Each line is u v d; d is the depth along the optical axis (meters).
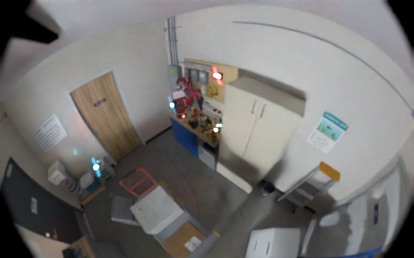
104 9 0.430
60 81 0.839
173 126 2.606
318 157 1.148
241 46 1.214
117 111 2.035
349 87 0.589
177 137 2.782
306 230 1.260
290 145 1.415
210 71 1.725
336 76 0.657
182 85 1.692
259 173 1.507
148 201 0.990
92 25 0.619
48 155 0.874
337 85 0.687
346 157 0.821
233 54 1.345
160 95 2.628
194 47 1.678
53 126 0.922
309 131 1.134
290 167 1.562
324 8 0.302
